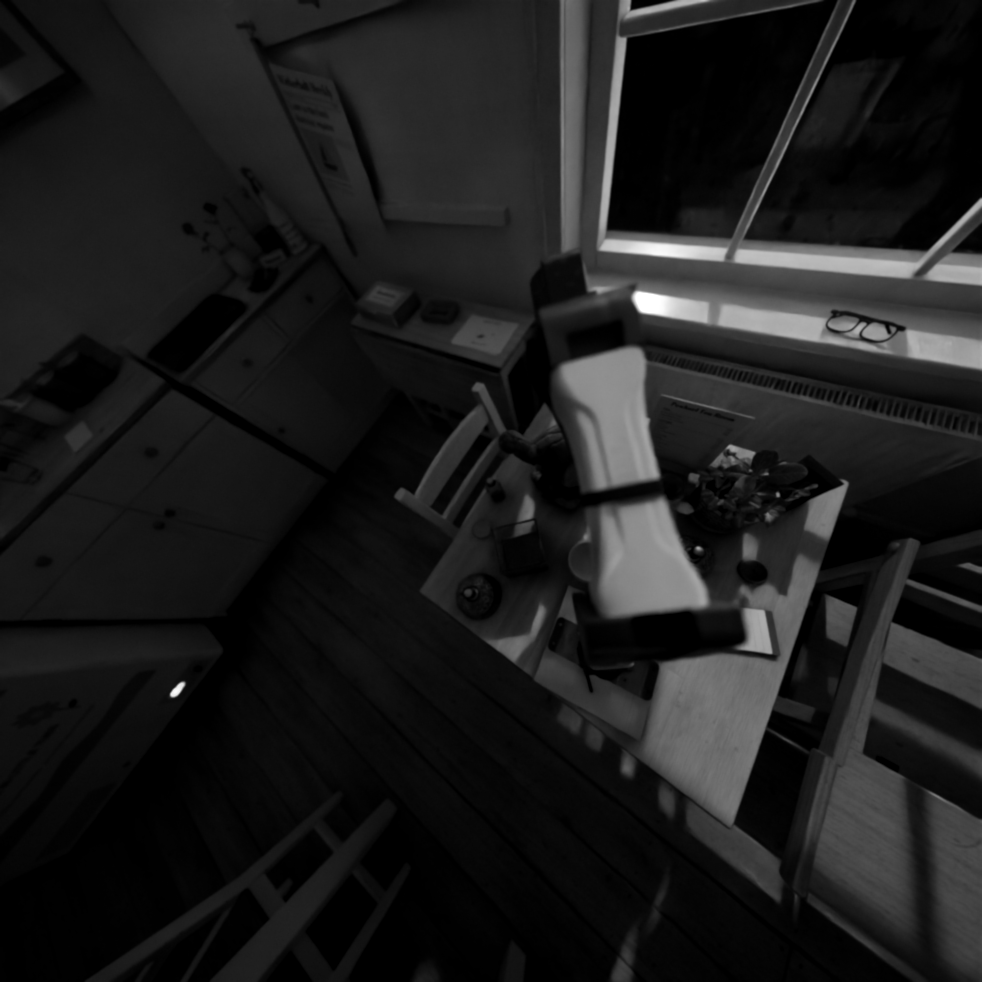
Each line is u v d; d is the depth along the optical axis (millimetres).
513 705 1214
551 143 644
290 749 1343
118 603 1253
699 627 166
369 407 1942
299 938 750
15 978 1243
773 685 506
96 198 1055
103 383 1167
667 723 518
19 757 1046
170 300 1277
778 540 586
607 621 176
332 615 1549
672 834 975
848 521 1110
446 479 758
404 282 1301
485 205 837
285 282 1278
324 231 1290
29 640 1058
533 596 649
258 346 1304
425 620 1429
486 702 1240
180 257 1268
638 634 225
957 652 592
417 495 696
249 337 1265
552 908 972
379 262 1275
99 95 984
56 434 1117
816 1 452
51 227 1010
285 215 1236
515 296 1057
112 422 1057
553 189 712
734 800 465
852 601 1099
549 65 552
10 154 910
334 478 1915
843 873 407
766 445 902
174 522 1290
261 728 1407
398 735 1266
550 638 587
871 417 685
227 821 1287
